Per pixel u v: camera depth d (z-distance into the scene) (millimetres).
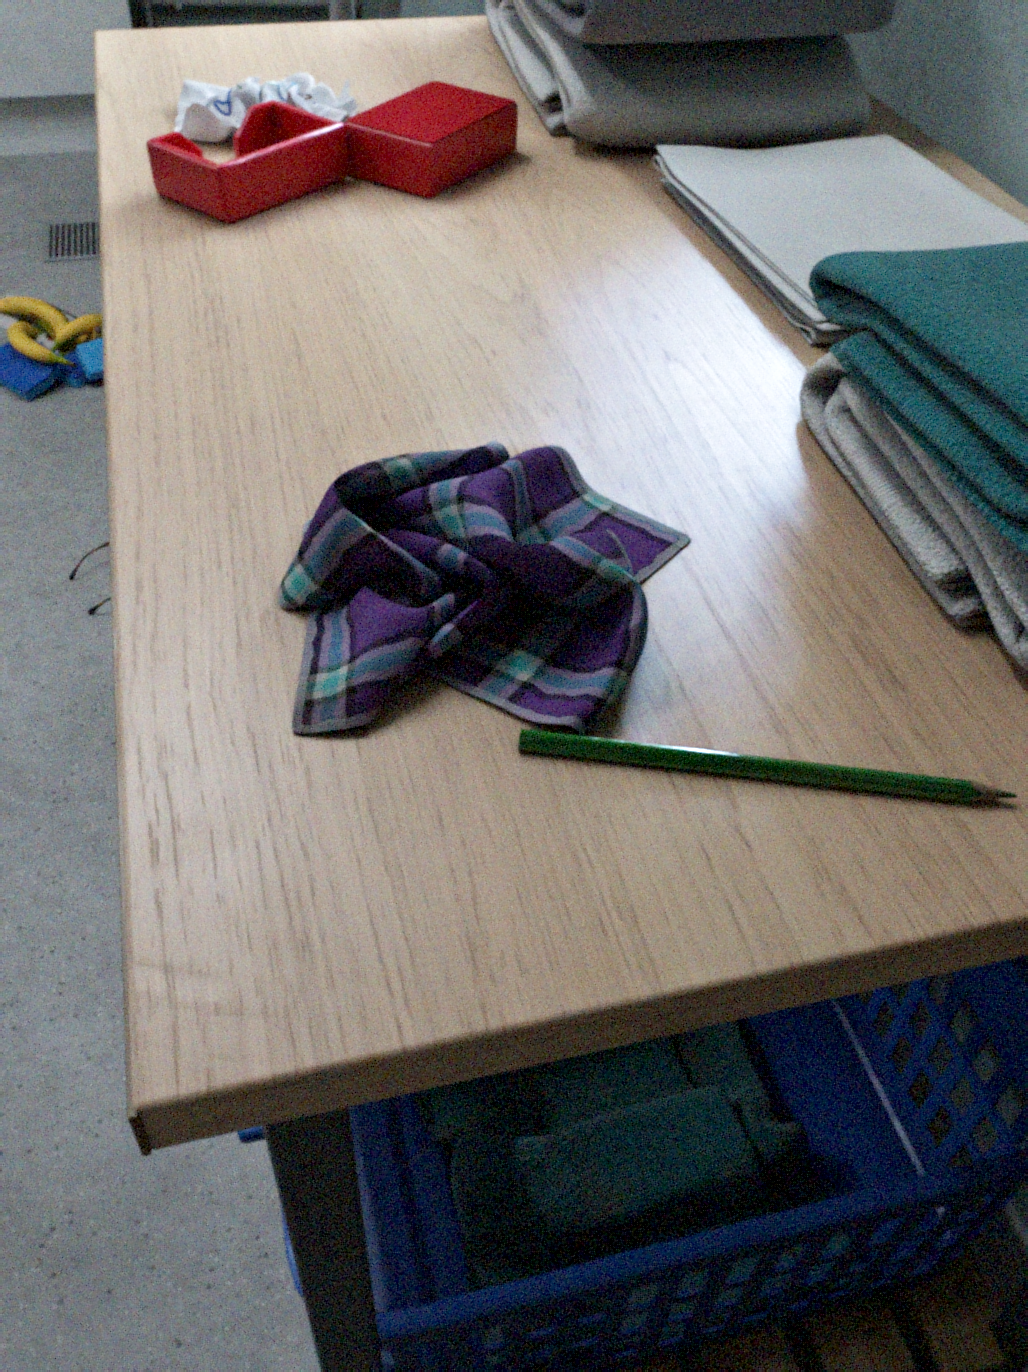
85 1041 1281
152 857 397
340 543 465
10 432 2120
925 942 384
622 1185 991
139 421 587
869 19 831
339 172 803
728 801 422
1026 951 406
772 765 427
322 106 872
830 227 742
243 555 514
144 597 492
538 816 415
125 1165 1186
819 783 427
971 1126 981
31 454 2073
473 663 468
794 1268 859
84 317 2259
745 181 791
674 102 847
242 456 568
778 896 394
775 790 427
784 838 411
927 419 482
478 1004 361
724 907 390
